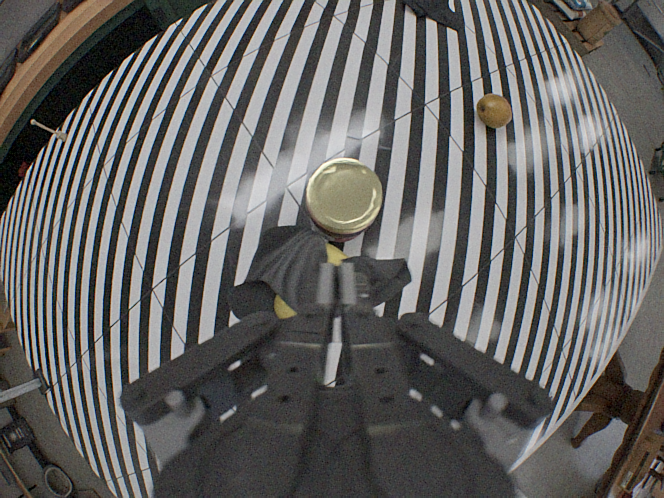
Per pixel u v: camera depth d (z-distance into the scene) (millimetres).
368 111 373
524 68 395
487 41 395
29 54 266
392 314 356
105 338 338
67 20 280
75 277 341
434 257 363
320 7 386
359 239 361
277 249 331
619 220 384
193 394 59
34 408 967
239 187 360
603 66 1326
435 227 365
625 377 835
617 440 1099
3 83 243
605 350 364
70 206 348
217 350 69
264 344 80
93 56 643
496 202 371
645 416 380
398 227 363
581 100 400
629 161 399
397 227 363
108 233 349
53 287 337
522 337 360
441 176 370
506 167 376
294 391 53
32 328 327
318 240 193
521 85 390
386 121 373
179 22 378
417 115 375
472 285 362
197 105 366
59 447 957
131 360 338
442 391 69
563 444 1093
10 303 325
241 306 348
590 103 402
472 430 51
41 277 336
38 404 976
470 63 388
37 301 332
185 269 351
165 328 344
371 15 388
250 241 356
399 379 55
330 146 367
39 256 338
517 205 372
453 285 361
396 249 361
